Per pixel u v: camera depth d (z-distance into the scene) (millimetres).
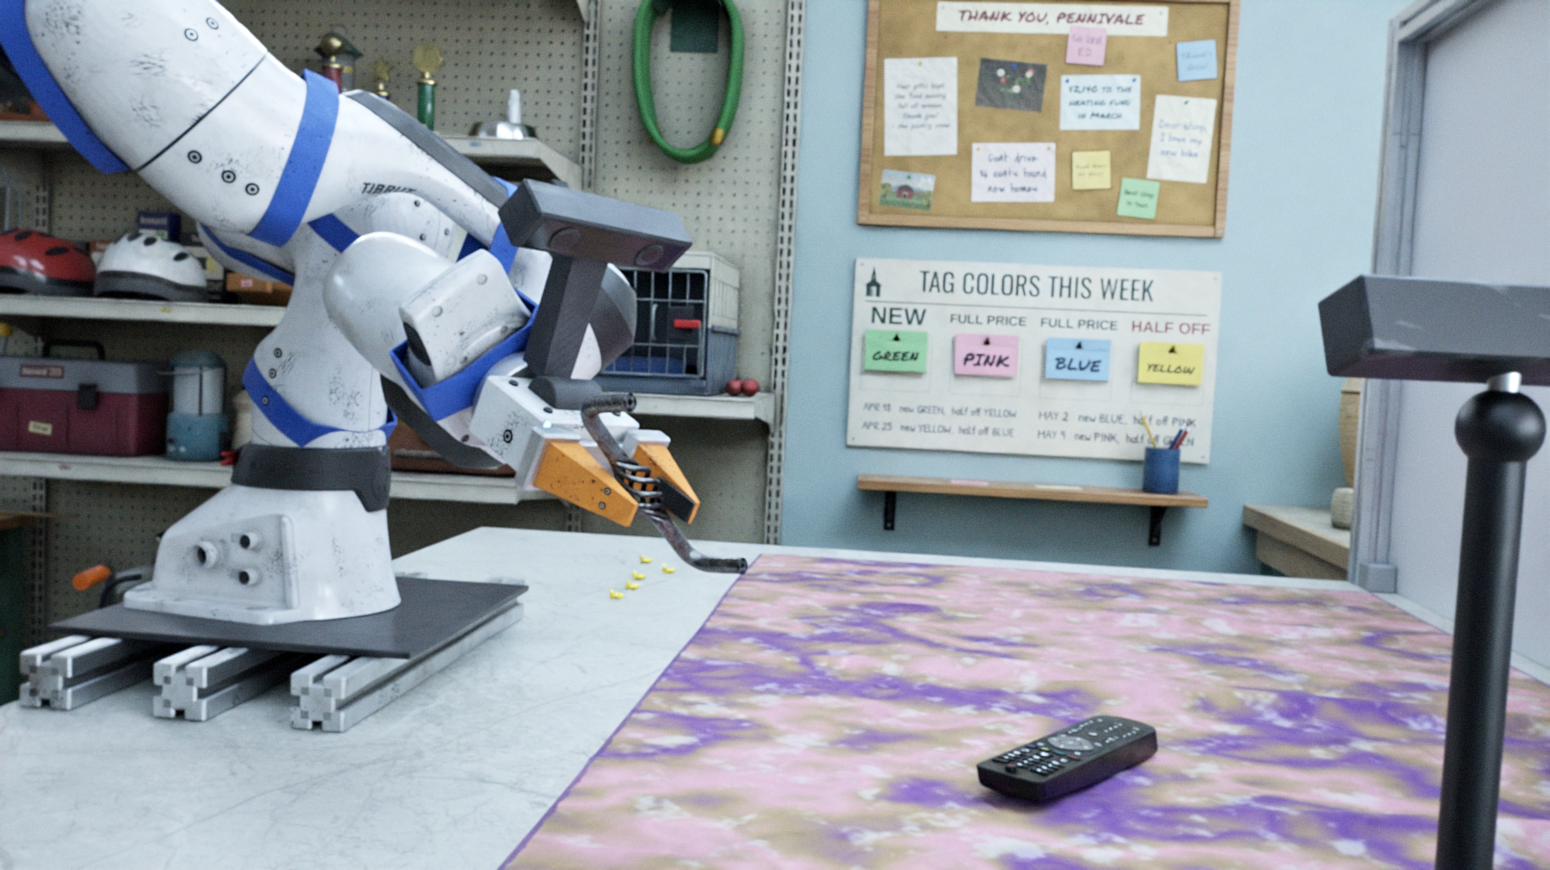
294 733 908
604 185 2739
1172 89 2665
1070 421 2720
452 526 2813
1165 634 1388
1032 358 2719
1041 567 1817
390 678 1004
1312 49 2644
